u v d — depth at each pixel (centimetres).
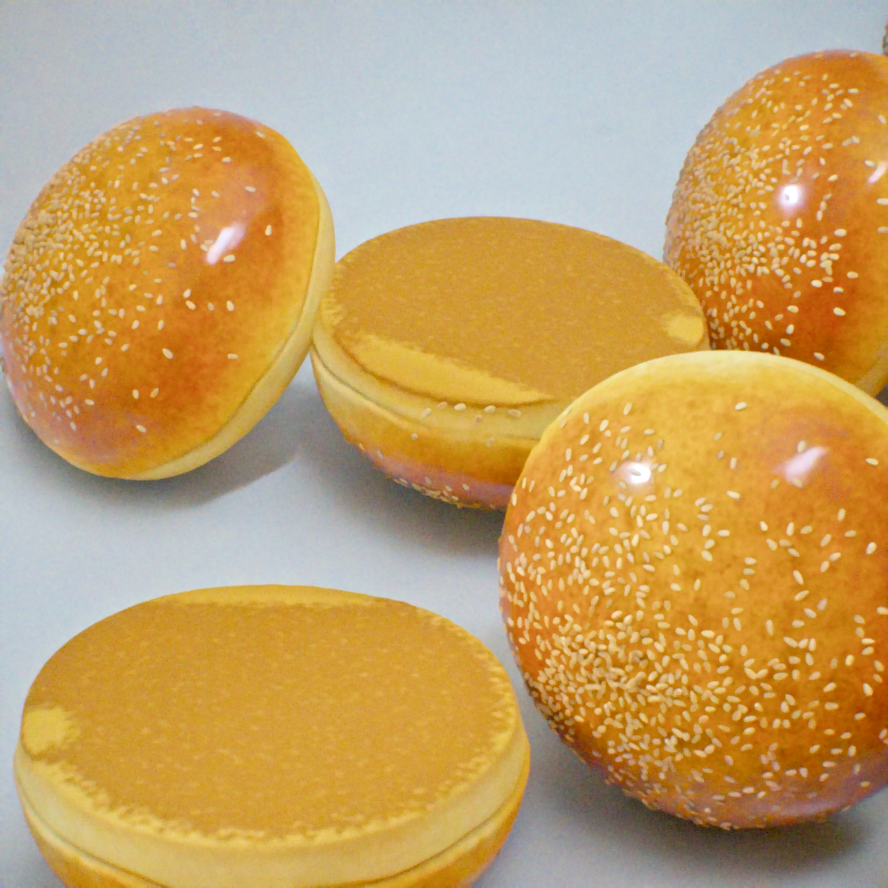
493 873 40.6
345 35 62.7
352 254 50.5
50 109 55.5
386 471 47.7
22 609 47.4
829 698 35.7
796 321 47.2
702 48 69.9
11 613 47.2
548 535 38.0
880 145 46.4
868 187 46.1
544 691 39.3
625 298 49.0
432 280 49.3
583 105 66.4
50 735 36.3
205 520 49.9
